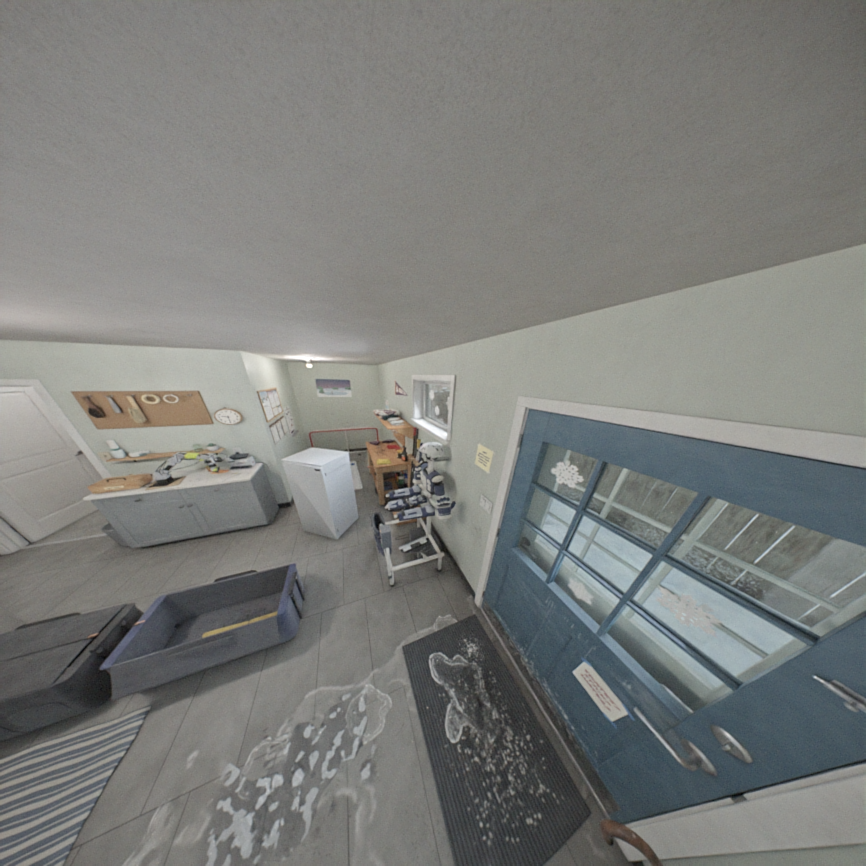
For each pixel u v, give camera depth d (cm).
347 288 51.5
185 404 203.1
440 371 170.6
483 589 153.8
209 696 117.1
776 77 14.6
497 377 109.8
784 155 19.6
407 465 284.3
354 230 30.8
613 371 63.0
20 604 161.2
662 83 15.0
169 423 204.9
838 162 20.1
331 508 210.5
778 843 46.2
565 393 77.5
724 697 51.5
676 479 53.9
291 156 20.5
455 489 175.2
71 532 233.4
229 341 142.8
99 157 20.9
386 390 388.2
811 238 30.7
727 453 46.0
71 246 36.0
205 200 25.9
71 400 178.5
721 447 46.6
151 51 13.9
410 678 125.2
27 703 96.7
